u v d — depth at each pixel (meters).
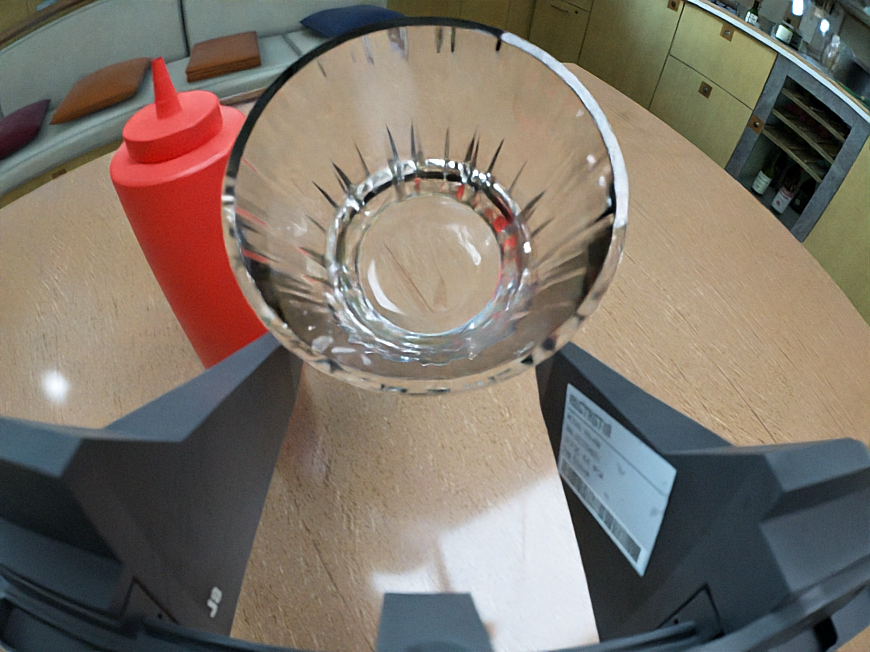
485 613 0.192
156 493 0.052
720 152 1.712
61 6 1.031
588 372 0.088
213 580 0.067
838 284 1.340
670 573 0.056
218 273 0.158
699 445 0.063
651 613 0.059
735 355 0.299
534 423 0.256
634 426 0.069
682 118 1.830
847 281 1.291
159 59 0.106
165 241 0.138
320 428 0.244
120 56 1.354
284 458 0.231
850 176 1.120
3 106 1.121
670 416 0.072
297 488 0.222
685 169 0.459
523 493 0.231
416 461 0.238
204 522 0.065
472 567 0.206
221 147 0.129
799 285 0.363
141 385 0.246
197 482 0.063
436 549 0.211
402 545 0.210
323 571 0.199
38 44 1.040
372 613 0.189
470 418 0.255
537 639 0.185
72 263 0.300
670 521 0.058
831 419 0.269
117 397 0.239
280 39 1.610
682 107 1.799
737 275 0.355
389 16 1.534
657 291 0.329
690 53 1.597
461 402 0.261
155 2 1.251
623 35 1.896
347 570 0.200
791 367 0.297
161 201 0.124
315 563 0.201
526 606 0.195
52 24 1.024
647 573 0.062
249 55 1.346
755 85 1.370
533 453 0.245
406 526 0.216
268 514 0.212
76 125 1.181
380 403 0.256
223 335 0.186
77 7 1.096
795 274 0.373
